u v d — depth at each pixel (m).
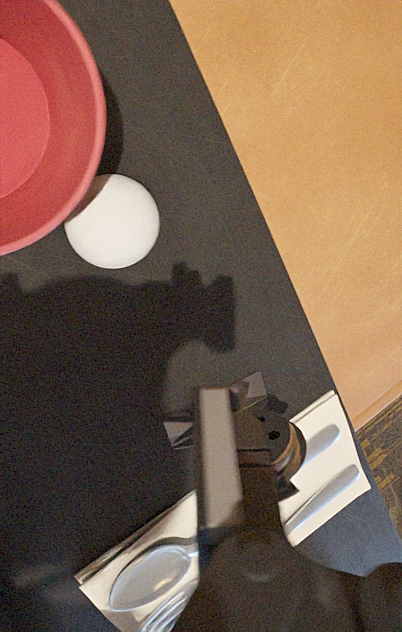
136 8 0.236
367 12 0.624
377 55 0.645
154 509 0.326
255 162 0.620
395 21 0.641
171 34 0.246
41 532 0.298
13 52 0.219
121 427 0.299
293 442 0.279
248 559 0.066
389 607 0.061
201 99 0.262
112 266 0.235
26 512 0.290
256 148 0.616
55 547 0.305
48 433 0.281
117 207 0.219
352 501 0.405
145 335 0.288
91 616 0.332
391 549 0.448
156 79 0.250
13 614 0.306
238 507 0.077
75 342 0.272
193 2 0.539
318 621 0.065
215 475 0.083
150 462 0.314
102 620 0.336
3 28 0.196
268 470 0.089
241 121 0.597
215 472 0.084
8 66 0.219
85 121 0.165
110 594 0.315
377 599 0.062
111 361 0.284
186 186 0.272
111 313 0.276
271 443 0.282
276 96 0.606
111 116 0.246
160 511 0.329
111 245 0.223
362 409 0.826
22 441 0.276
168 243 0.277
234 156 0.278
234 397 0.325
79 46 0.144
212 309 0.301
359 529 0.420
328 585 0.070
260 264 0.305
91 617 0.332
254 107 0.598
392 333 0.806
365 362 0.799
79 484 0.299
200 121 0.265
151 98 0.251
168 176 0.267
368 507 0.416
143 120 0.253
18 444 0.276
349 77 0.638
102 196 0.220
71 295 0.264
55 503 0.296
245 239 0.296
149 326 0.287
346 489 0.392
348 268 0.730
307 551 0.401
